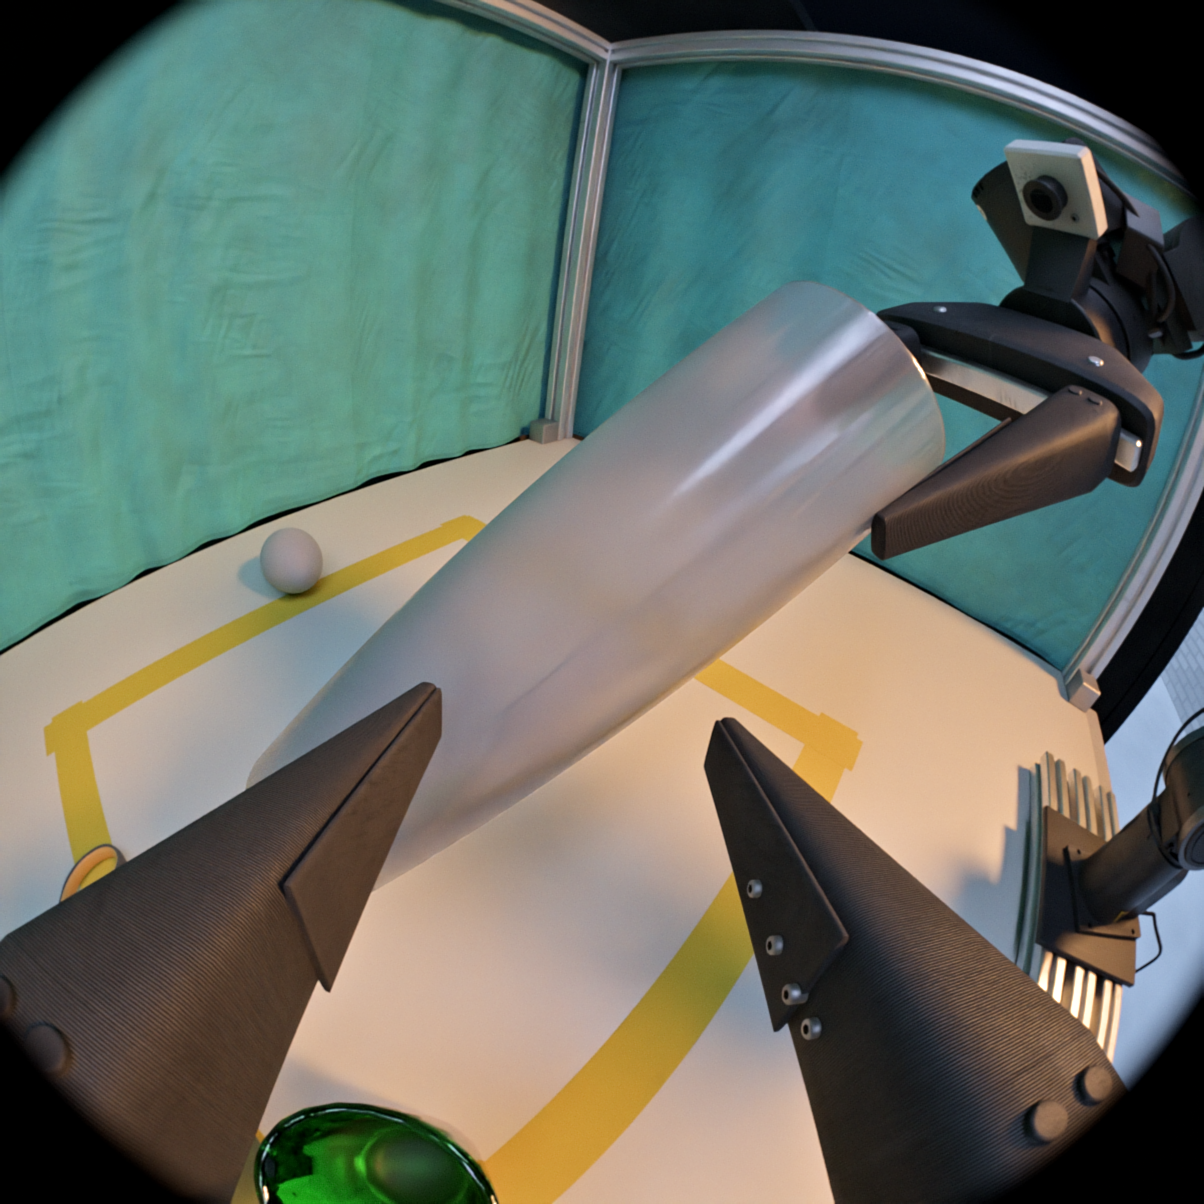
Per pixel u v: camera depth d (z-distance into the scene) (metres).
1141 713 1.779
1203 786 0.121
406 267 0.526
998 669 0.481
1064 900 0.202
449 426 0.726
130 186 0.207
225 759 0.281
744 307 0.615
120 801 0.226
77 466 0.307
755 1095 0.160
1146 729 1.660
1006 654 0.510
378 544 0.528
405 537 0.546
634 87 0.512
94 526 0.348
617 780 0.327
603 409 0.850
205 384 0.400
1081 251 0.087
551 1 0.418
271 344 0.448
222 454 0.457
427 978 0.202
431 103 0.393
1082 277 0.093
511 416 0.820
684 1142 0.139
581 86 0.518
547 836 0.286
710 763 0.092
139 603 0.386
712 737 0.093
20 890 0.134
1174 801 0.147
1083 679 0.425
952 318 0.133
